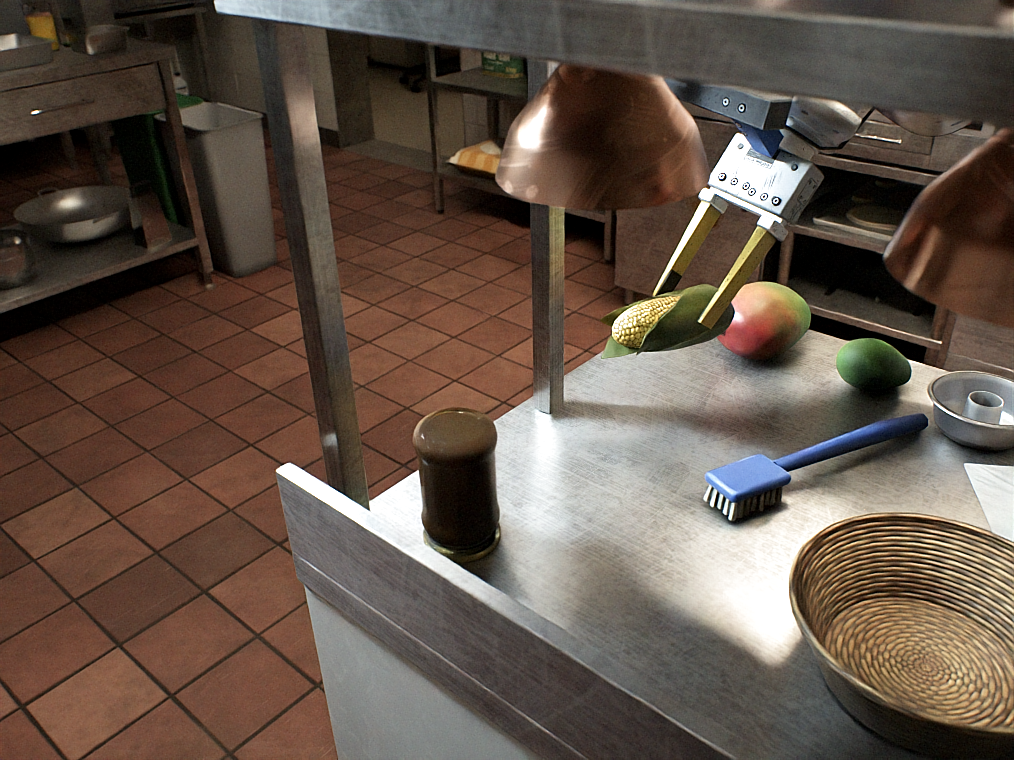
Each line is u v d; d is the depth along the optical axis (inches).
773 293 40.62
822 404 38.53
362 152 196.57
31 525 88.55
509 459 35.70
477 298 130.59
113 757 65.26
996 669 25.78
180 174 126.88
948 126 32.43
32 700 70.01
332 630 32.11
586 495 33.57
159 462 97.18
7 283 116.55
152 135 137.46
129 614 77.64
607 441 36.59
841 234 100.21
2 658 73.72
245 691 70.13
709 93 30.72
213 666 72.44
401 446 98.49
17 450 99.95
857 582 28.11
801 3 13.69
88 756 65.40
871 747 23.91
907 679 25.57
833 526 27.70
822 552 27.33
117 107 115.55
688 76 14.69
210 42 216.71
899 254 18.97
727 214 107.17
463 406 105.25
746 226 106.11
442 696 28.37
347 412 28.94
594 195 22.88
